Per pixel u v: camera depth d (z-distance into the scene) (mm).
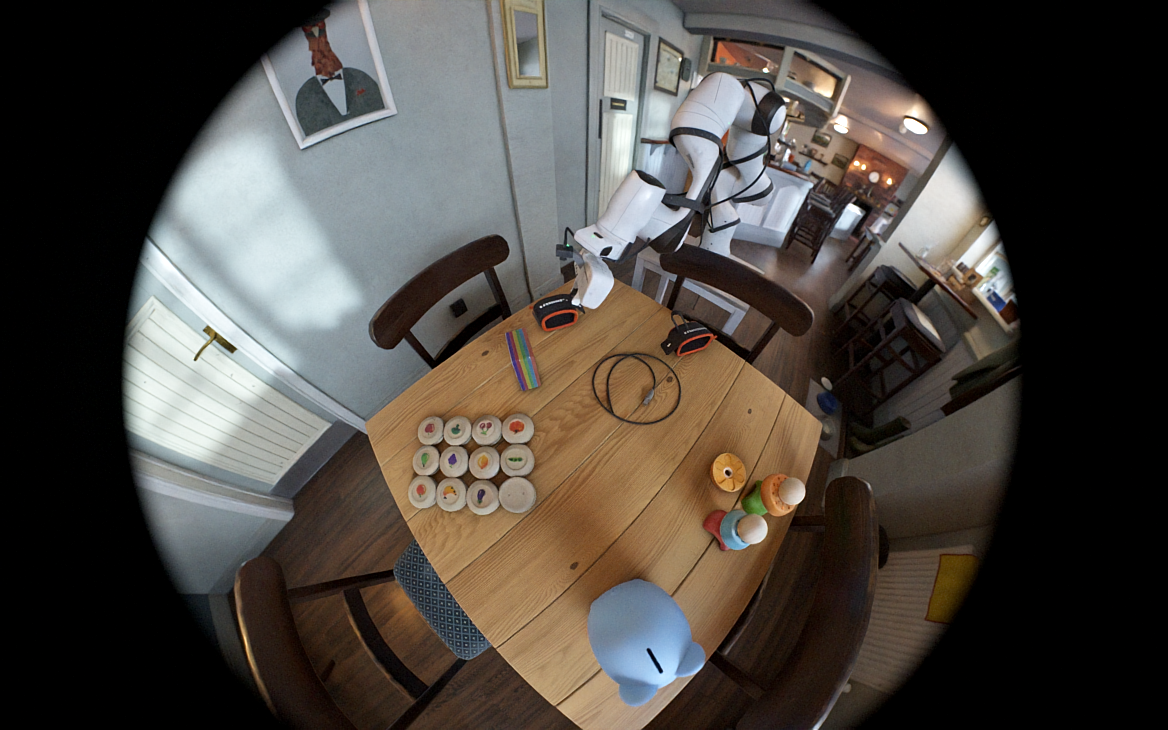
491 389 543
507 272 1456
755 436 466
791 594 737
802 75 1173
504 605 313
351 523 957
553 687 234
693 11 750
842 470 946
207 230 244
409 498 393
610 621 223
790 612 688
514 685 612
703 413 502
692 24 859
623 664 181
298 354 710
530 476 440
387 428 488
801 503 984
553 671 250
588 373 563
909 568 408
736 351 770
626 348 602
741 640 663
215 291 341
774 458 435
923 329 690
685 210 414
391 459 448
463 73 524
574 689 232
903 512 532
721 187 589
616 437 480
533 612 308
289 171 365
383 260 835
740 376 553
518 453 446
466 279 714
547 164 1097
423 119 573
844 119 1803
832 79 915
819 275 2341
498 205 1101
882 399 1061
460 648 415
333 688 435
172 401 304
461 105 622
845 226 2915
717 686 555
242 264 388
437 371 573
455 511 399
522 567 351
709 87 248
